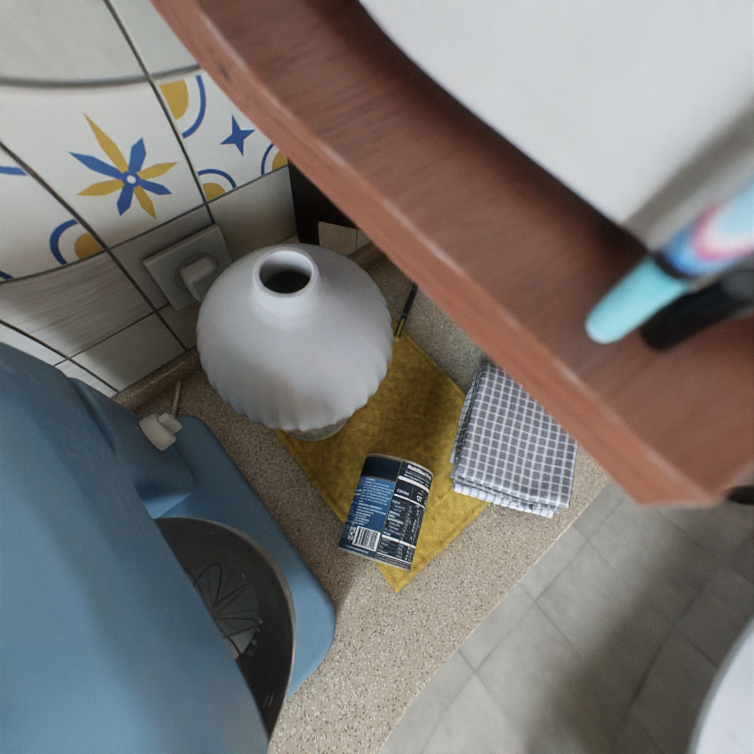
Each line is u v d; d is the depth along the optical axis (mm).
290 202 454
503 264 160
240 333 305
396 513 424
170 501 430
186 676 187
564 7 139
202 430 491
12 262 320
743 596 1374
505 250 164
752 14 120
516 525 518
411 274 186
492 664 1219
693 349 151
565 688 1218
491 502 527
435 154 184
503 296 154
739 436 138
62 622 177
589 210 177
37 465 203
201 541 400
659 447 134
